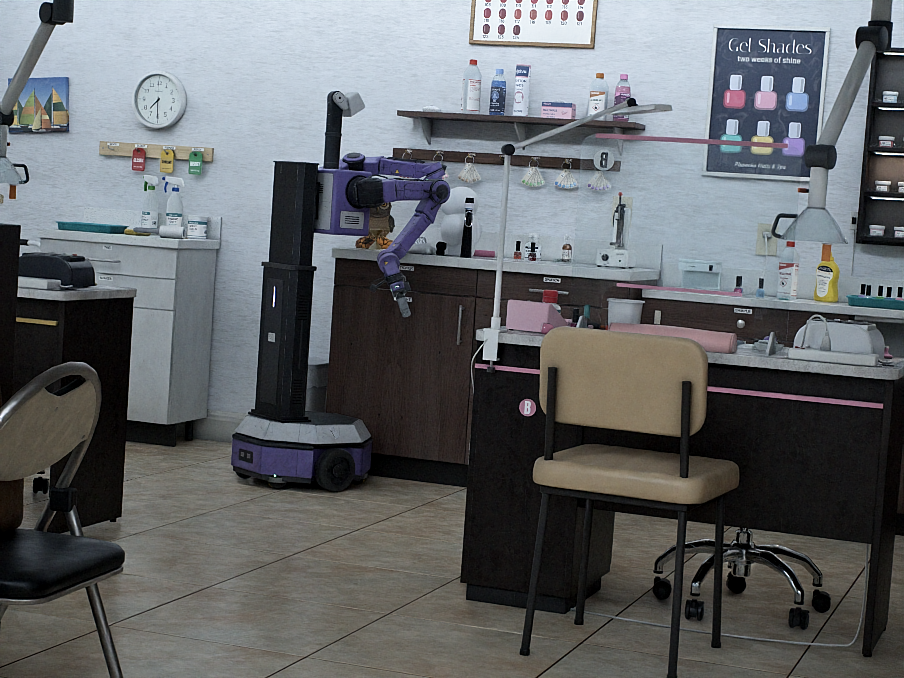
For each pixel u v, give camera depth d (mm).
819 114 6844
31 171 8048
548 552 4884
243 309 7726
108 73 7892
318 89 7558
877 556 4596
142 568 5108
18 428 2887
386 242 7212
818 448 4639
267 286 6721
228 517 5996
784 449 4669
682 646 4620
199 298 7626
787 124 6897
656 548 5970
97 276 7533
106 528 5660
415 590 5067
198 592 4855
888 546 4822
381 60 7456
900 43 6748
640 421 4301
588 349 4322
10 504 3090
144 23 7820
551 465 4376
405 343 6965
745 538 5064
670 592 5164
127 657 4140
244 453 6684
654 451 4682
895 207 6770
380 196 6576
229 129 7707
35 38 5502
